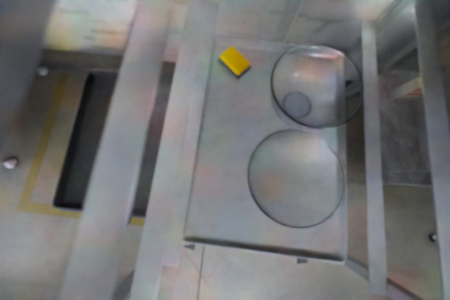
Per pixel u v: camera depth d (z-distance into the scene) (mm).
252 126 536
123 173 139
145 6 170
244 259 801
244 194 497
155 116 741
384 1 492
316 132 534
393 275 795
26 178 859
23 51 84
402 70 745
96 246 129
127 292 228
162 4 171
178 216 368
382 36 599
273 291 778
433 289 786
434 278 795
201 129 528
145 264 238
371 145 402
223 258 801
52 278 778
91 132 724
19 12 81
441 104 289
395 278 793
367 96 425
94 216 133
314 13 547
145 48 161
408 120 652
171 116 279
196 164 509
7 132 82
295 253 458
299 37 640
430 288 787
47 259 792
